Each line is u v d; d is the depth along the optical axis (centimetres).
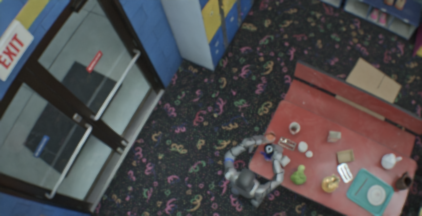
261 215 348.4
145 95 393.6
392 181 272.6
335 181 256.3
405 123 298.3
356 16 426.1
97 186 365.0
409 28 400.7
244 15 425.1
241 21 425.1
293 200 349.9
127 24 286.6
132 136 397.6
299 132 302.1
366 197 271.0
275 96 397.3
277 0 449.8
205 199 362.3
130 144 396.0
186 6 304.5
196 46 371.3
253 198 289.8
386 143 314.5
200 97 408.4
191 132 393.2
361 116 328.9
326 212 339.8
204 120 396.8
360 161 284.2
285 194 353.5
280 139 300.2
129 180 380.2
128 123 382.9
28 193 253.7
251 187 250.6
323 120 303.3
